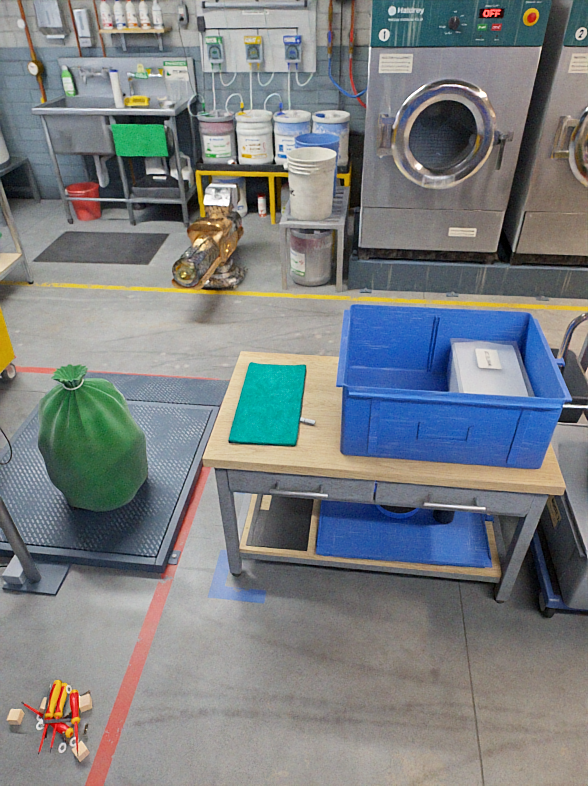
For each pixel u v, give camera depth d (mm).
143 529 2101
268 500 2089
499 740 1561
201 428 2552
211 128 4307
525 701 1642
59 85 4620
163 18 4234
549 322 3338
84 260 4140
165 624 1852
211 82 4462
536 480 1503
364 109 4443
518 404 1386
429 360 1863
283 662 1745
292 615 1870
